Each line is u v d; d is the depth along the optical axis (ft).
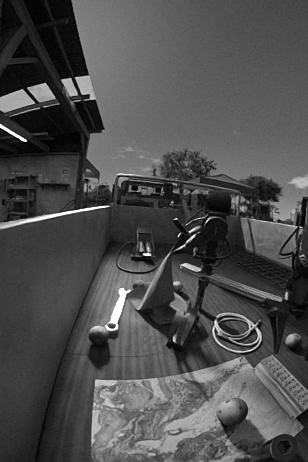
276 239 3.884
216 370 0.876
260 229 4.565
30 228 0.648
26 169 12.483
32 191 13.017
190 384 0.761
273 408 0.427
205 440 0.320
